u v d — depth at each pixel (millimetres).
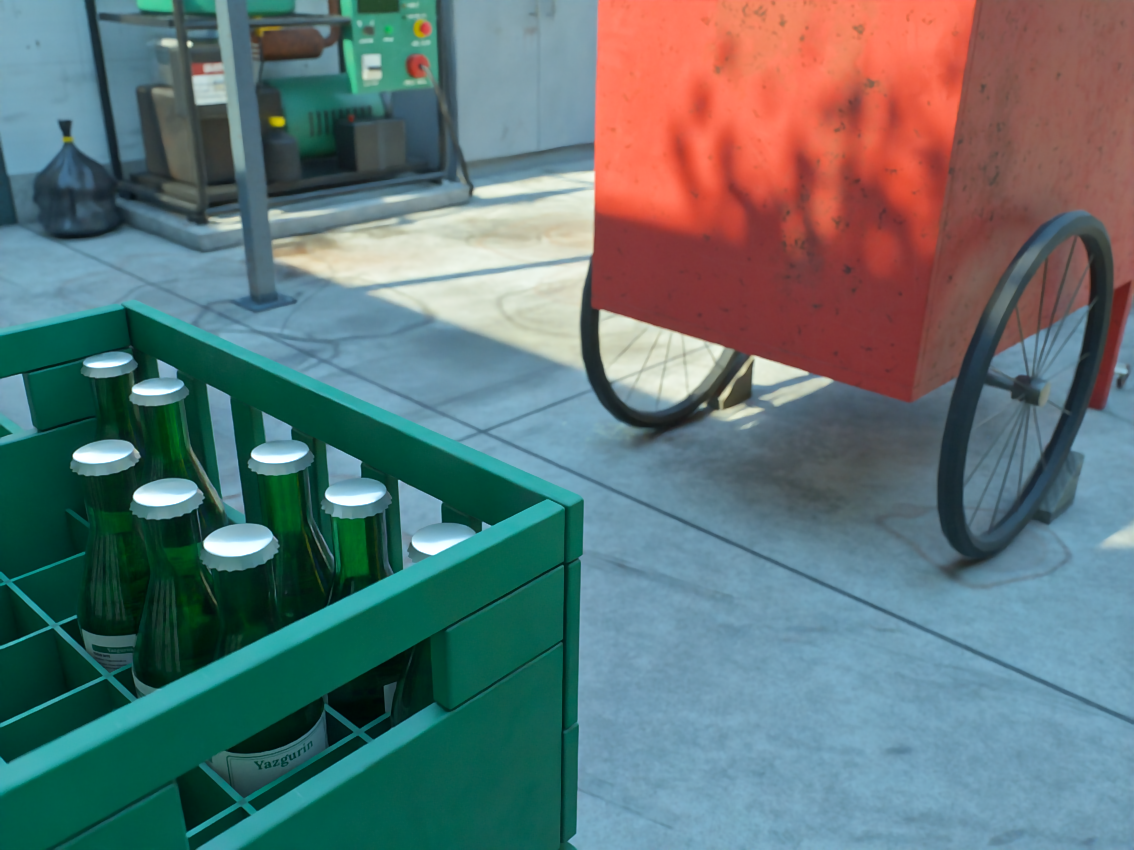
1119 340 1987
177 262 2952
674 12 1356
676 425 1948
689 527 1595
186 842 333
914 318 1241
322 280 2803
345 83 3579
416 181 3597
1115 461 1829
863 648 1317
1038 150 1331
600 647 1312
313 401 545
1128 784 1103
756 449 1856
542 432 1912
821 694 1233
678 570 1482
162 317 649
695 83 1365
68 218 3138
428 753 409
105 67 3390
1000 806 1071
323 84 3523
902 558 1519
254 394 587
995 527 1542
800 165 1290
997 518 1633
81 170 3148
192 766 324
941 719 1194
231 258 2998
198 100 3012
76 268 2882
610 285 1578
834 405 2047
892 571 1486
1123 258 1731
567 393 2087
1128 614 1394
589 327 1683
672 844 1020
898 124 1186
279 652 338
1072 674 1274
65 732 512
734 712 1201
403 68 3417
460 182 4076
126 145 3512
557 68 4245
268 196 3503
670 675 1262
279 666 339
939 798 1081
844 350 1322
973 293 1317
